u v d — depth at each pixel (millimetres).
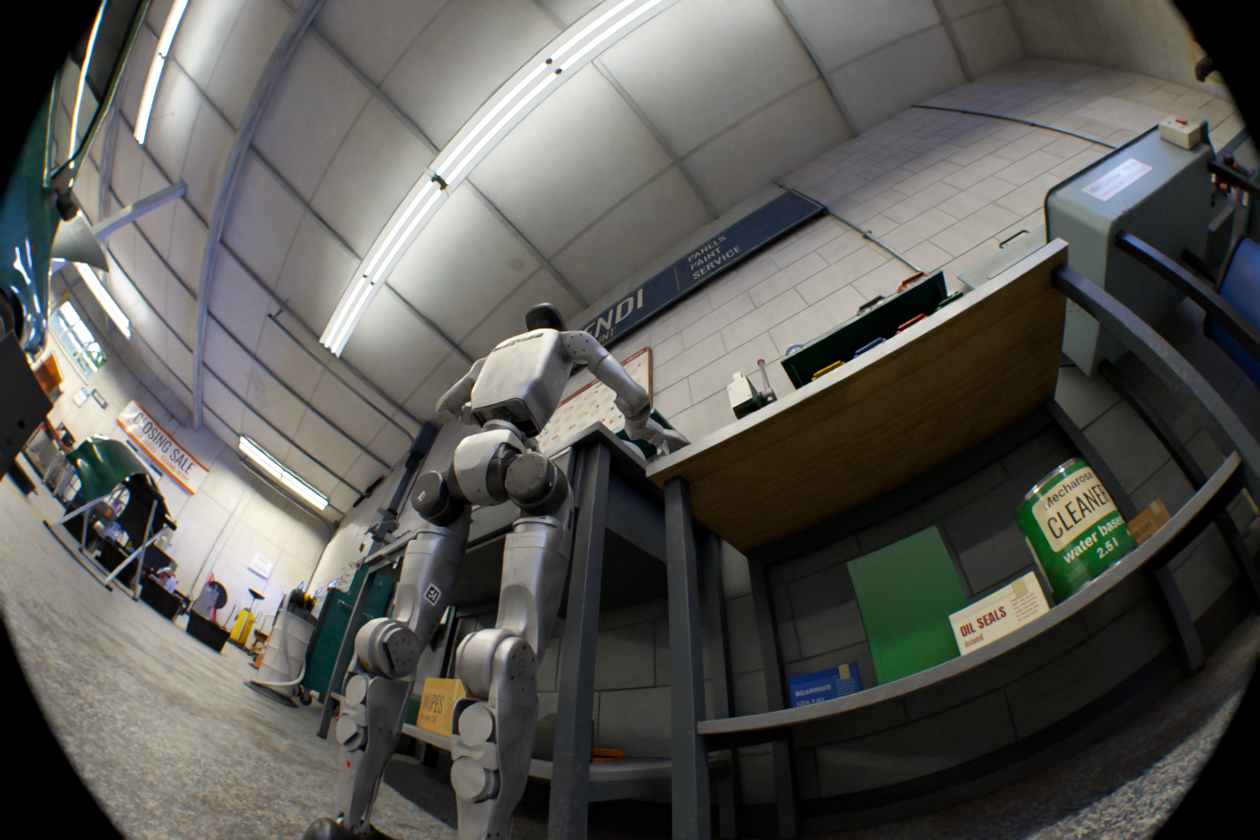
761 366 1212
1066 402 614
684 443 1091
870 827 379
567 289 3508
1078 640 344
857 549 853
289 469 5788
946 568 472
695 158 2747
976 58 1680
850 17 1765
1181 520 132
